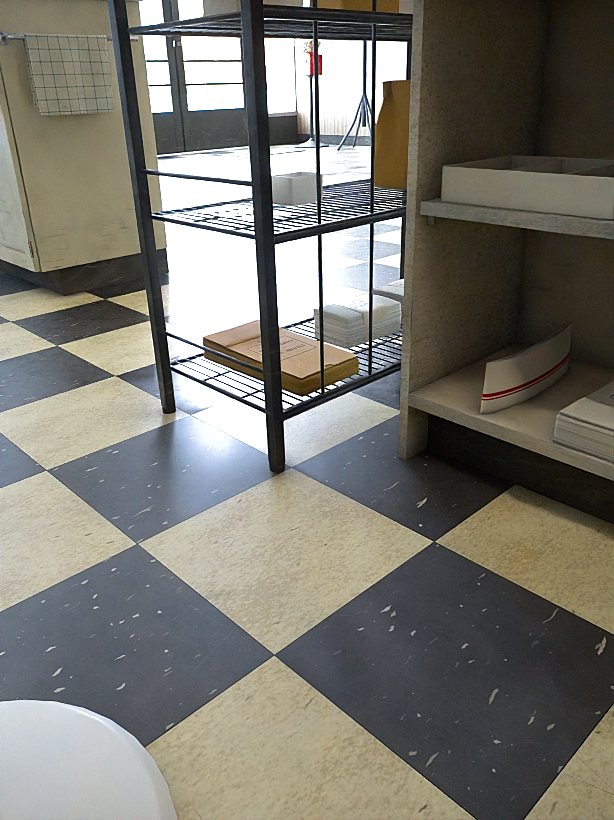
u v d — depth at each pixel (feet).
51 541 3.294
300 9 3.037
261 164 3.116
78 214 7.122
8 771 2.036
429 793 2.071
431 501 3.514
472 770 2.136
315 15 3.088
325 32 4.108
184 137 22.853
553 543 3.167
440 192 3.399
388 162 4.668
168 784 2.123
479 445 3.734
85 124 6.897
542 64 3.681
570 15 3.529
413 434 3.884
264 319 3.449
